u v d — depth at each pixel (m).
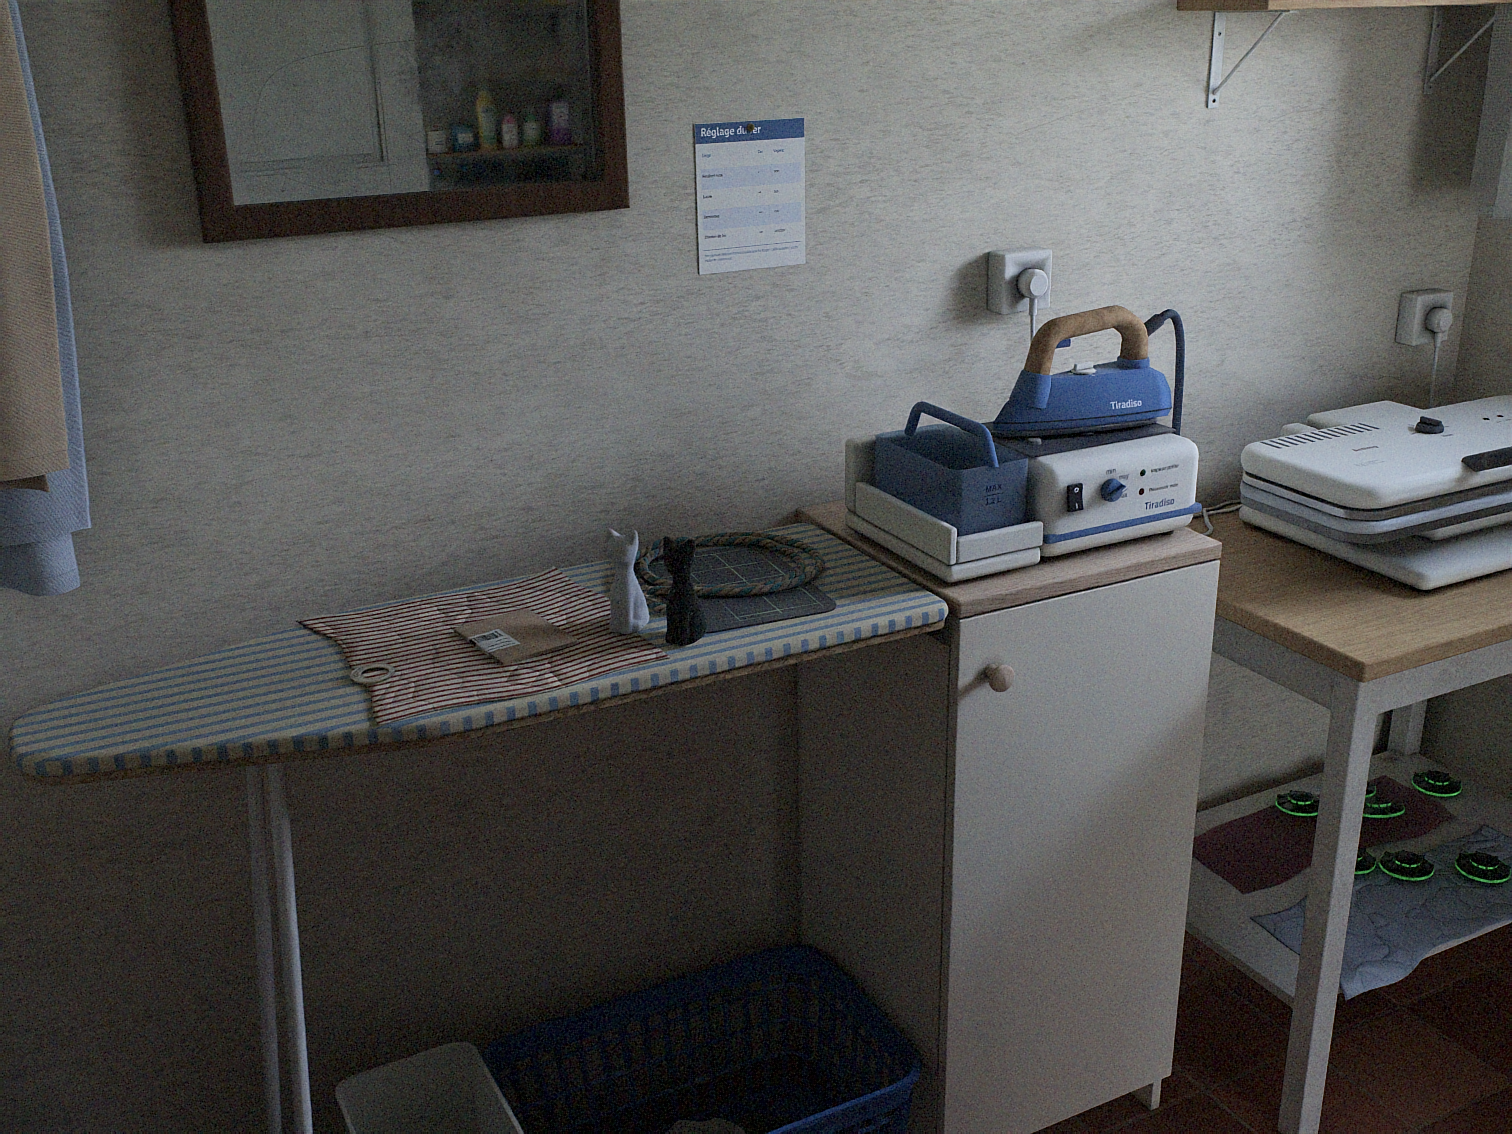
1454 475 1.996
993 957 1.909
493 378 1.778
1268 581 2.081
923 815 1.864
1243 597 2.028
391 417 1.736
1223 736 2.578
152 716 1.466
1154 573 1.839
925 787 1.847
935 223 1.995
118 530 1.635
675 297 1.855
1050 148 2.043
